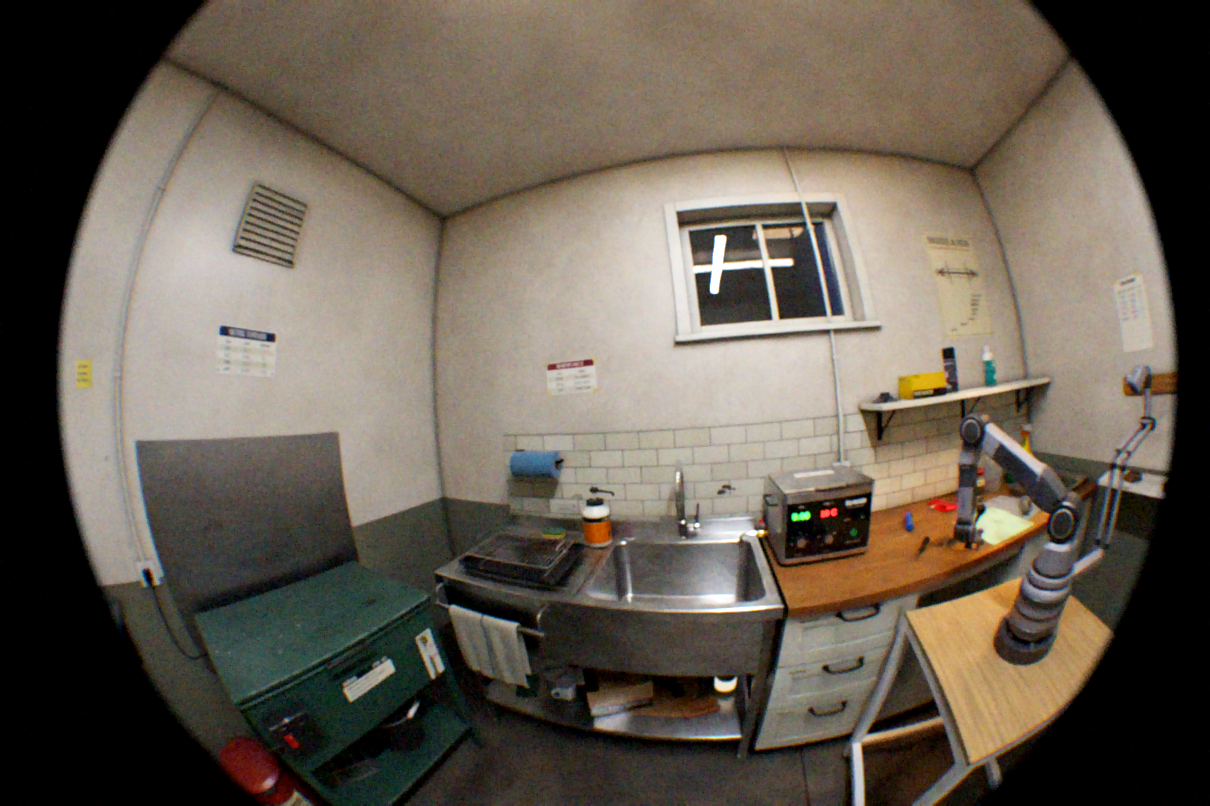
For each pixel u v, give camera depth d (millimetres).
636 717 851
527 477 1504
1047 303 649
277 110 530
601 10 609
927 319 1090
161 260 268
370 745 444
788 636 672
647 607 784
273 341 780
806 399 1234
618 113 1121
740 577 1135
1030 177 513
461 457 1617
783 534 897
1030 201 581
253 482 638
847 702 574
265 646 308
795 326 1233
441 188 1461
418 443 1525
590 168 1500
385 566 1147
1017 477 345
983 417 479
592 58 818
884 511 1083
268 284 742
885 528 936
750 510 1254
